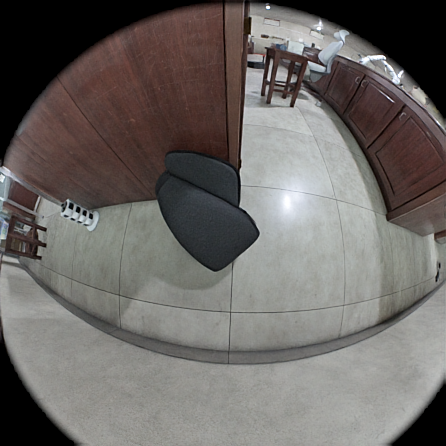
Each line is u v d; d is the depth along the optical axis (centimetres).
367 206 68.1
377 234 64.8
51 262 60.3
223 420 17.5
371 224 65.8
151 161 38.8
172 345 53.3
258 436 12.1
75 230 65.0
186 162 34.0
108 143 25.0
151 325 56.5
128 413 11.6
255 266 61.5
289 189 68.1
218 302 58.9
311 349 50.3
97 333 41.4
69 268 60.0
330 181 70.1
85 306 56.2
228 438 11.8
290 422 14.9
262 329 56.9
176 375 33.8
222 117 25.1
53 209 70.4
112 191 52.4
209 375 36.9
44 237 64.8
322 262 61.8
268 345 55.5
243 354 51.9
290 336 56.0
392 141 37.5
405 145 27.1
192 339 55.9
